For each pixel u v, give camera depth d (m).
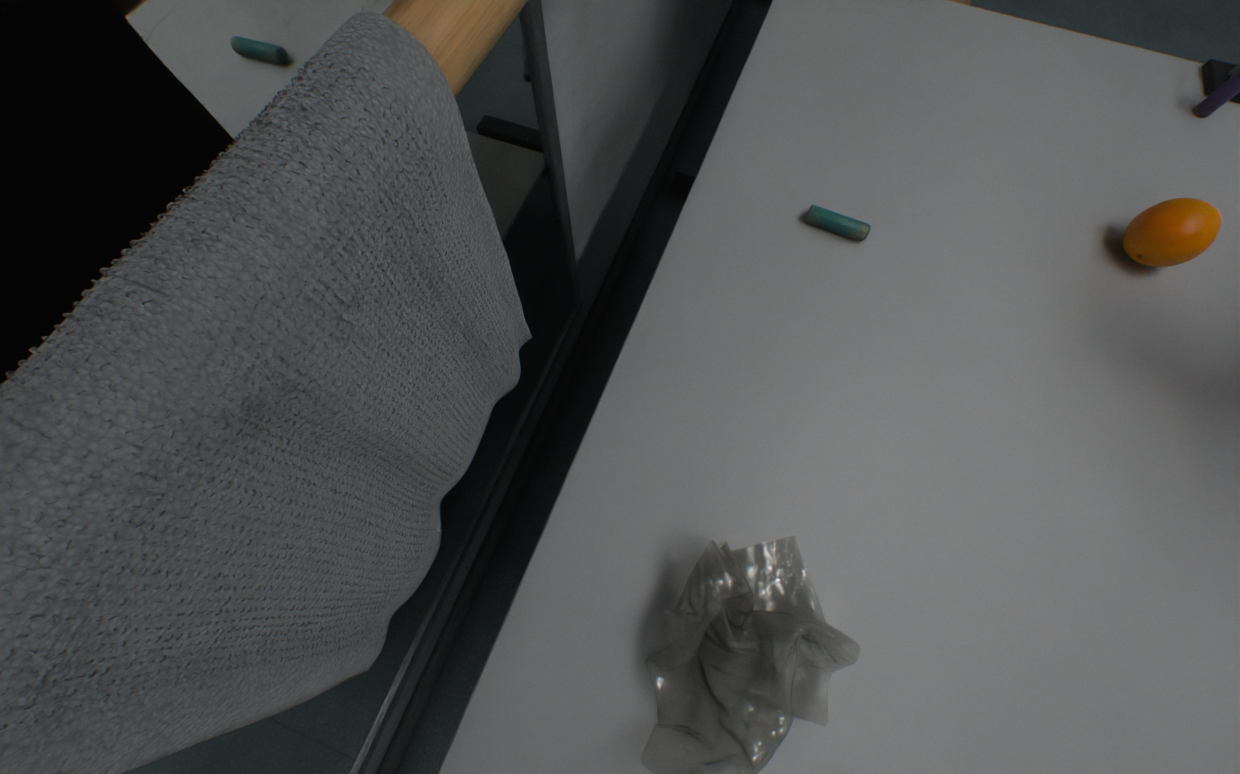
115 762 0.163
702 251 0.503
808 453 0.421
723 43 1.775
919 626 0.370
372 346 0.220
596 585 0.375
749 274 0.494
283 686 0.239
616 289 1.348
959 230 0.523
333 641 0.284
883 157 0.563
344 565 0.260
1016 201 0.542
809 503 0.404
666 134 1.397
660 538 0.390
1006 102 0.606
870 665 0.359
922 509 0.405
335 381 0.199
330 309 0.189
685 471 0.412
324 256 0.179
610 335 1.291
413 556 0.330
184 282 0.148
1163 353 0.470
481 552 0.986
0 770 0.130
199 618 0.182
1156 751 0.343
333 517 0.237
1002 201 0.541
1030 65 0.636
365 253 0.199
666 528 0.393
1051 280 0.501
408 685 0.849
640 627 0.365
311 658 0.261
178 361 0.147
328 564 0.246
